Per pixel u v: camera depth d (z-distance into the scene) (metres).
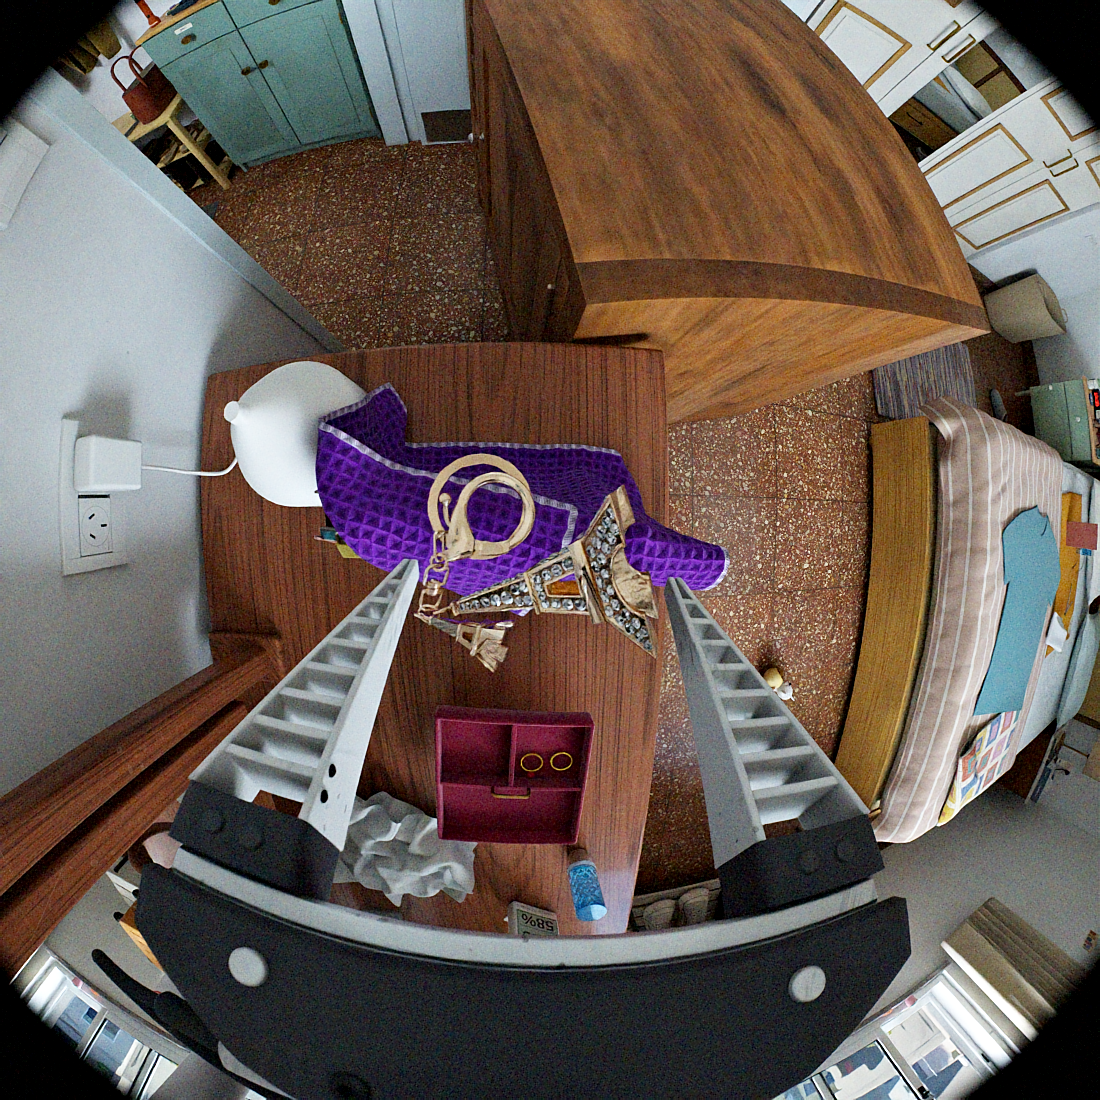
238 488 0.347
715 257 0.298
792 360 0.543
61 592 0.170
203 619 0.363
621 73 0.266
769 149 0.289
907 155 0.300
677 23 0.255
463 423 0.363
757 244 0.299
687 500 1.210
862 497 1.270
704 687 0.086
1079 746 0.878
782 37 0.262
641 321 0.344
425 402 0.358
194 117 0.635
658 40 0.260
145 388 0.255
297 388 0.243
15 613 0.122
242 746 0.062
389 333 1.088
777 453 1.223
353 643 0.087
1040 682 0.913
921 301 0.321
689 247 0.295
